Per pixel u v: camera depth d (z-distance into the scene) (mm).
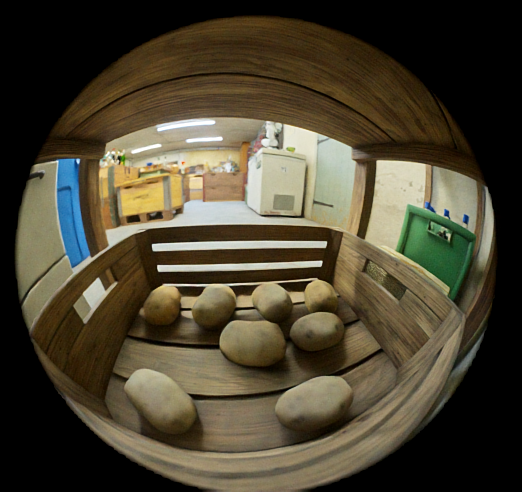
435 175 290
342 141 240
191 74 61
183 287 307
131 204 1322
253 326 173
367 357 158
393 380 96
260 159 1536
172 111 136
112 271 160
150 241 254
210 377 140
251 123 2878
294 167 1574
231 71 68
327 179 1369
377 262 198
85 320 84
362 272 237
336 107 118
